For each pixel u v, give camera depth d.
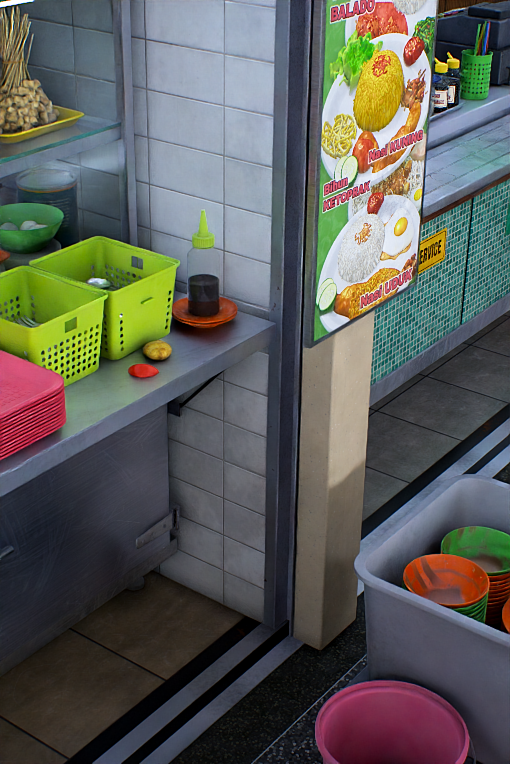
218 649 2.831
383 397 3.927
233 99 2.410
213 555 2.934
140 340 2.388
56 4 2.603
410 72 2.368
